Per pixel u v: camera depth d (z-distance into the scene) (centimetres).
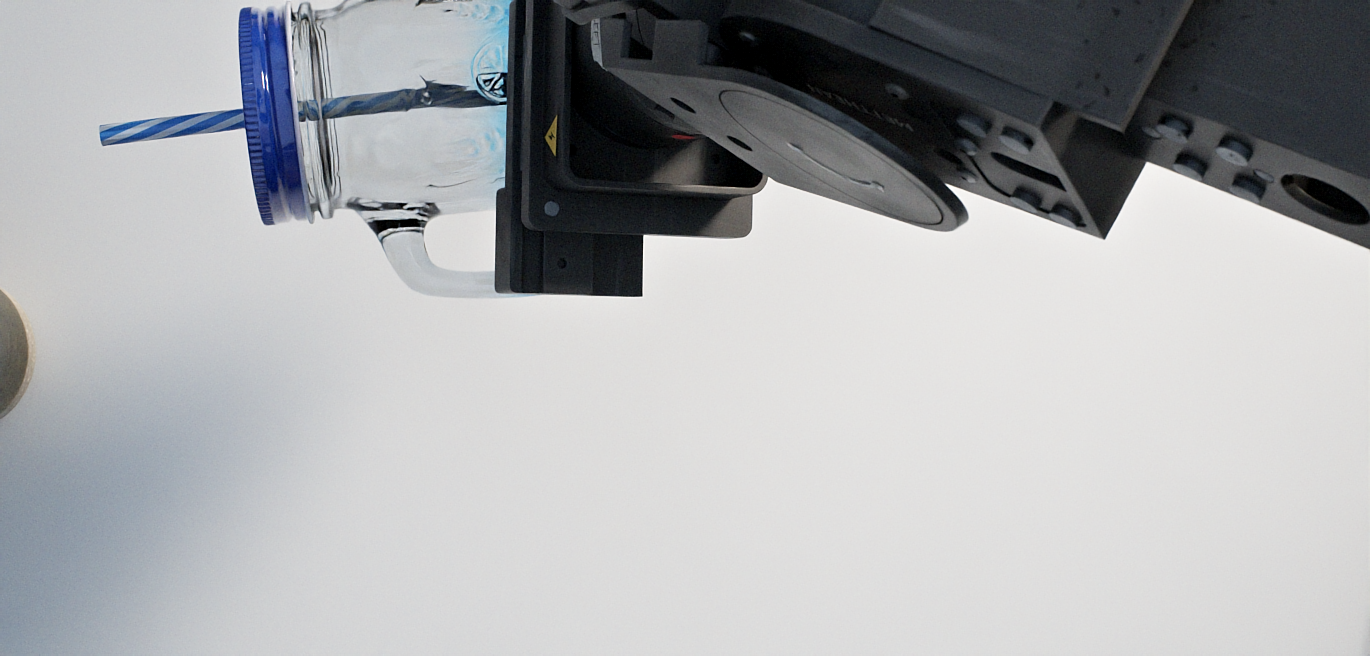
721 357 65.2
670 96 31.4
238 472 64.7
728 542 64.6
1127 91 23.3
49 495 64.6
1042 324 65.4
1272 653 64.3
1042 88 23.9
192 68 66.1
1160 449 65.0
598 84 41.0
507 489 64.7
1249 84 23.5
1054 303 65.5
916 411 65.1
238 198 65.7
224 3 66.3
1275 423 65.1
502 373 65.1
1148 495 64.8
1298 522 64.8
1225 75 23.8
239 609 64.3
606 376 65.1
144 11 66.3
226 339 65.2
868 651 64.3
